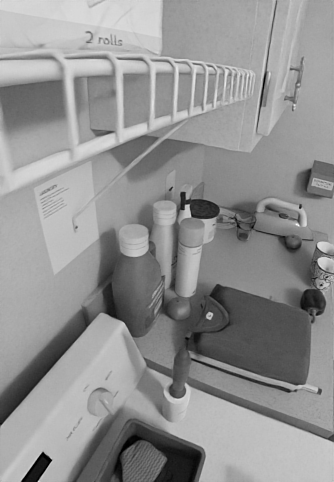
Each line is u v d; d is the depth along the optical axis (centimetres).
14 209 40.2
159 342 67.7
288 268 93.5
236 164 119.1
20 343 48.5
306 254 100.7
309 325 65.5
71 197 51.8
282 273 91.2
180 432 48.7
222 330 65.5
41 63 6.4
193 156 110.6
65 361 46.1
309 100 92.3
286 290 84.2
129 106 44.7
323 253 84.8
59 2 15.9
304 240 108.1
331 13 75.8
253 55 32.7
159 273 64.2
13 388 49.0
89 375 45.2
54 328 57.5
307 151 102.2
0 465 31.5
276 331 64.9
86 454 42.4
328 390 55.8
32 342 51.7
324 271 77.0
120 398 51.4
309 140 99.7
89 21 18.5
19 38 14.5
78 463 40.7
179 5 33.0
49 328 55.9
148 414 51.7
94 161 55.1
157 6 24.7
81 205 55.3
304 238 107.8
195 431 48.9
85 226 58.6
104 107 46.8
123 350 53.4
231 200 129.1
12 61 5.8
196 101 39.5
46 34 15.9
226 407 53.1
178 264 75.7
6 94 32.7
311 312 72.4
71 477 39.2
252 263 95.4
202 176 129.6
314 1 76.1
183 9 33.1
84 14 17.9
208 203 105.4
